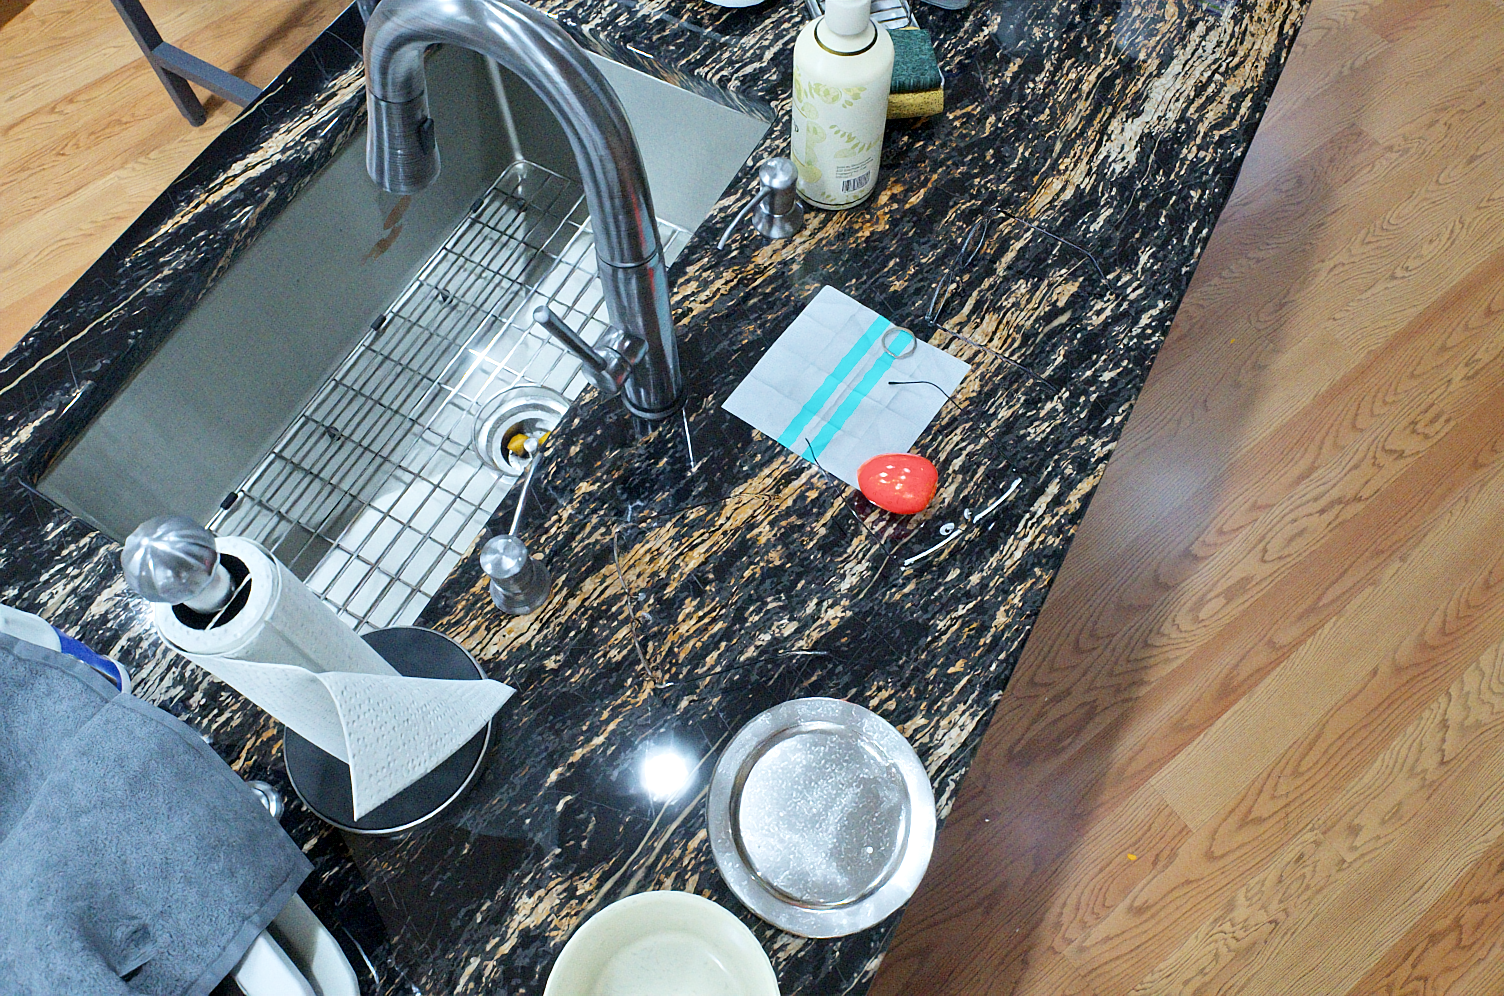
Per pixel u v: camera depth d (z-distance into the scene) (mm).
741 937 664
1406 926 1568
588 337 1274
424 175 775
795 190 975
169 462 1079
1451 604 1792
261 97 1100
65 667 695
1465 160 2227
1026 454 903
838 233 1011
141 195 2232
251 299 1085
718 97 1115
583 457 908
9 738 679
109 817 631
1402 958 1549
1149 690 1736
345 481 1192
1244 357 2015
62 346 967
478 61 1246
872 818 771
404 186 775
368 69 680
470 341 1273
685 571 861
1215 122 1066
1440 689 1727
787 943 738
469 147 1301
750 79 1100
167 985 593
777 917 736
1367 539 1847
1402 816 1639
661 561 865
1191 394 1981
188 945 609
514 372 1230
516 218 1326
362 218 1183
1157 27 1127
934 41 1121
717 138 1172
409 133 731
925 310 970
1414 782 1662
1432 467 1907
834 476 897
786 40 1124
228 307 1062
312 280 1154
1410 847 1619
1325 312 2058
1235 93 1083
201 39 2439
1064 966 1556
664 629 839
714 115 1144
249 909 636
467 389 1245
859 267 993
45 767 684
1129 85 1089
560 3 1154
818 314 968
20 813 691
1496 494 1881
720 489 893
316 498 1159
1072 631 1782
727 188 1037
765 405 926
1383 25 2409
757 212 1011
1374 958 1550
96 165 2273
